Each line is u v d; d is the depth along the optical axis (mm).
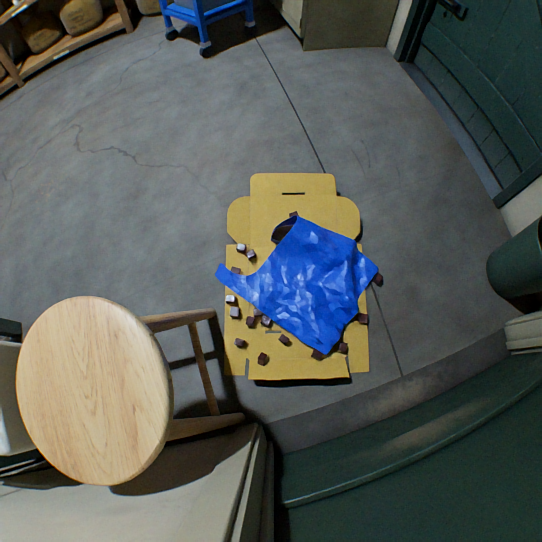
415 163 975
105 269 874
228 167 966
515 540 140
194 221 913
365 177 954
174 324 564
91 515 297
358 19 1000
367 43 1149
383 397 771
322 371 757
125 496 377
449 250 885
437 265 872
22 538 179
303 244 804
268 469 527
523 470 247
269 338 814
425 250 885
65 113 1085
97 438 341
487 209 929
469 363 789
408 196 937
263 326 821
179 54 1163
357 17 989
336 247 812
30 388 354
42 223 926
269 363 786
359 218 867
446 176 963
